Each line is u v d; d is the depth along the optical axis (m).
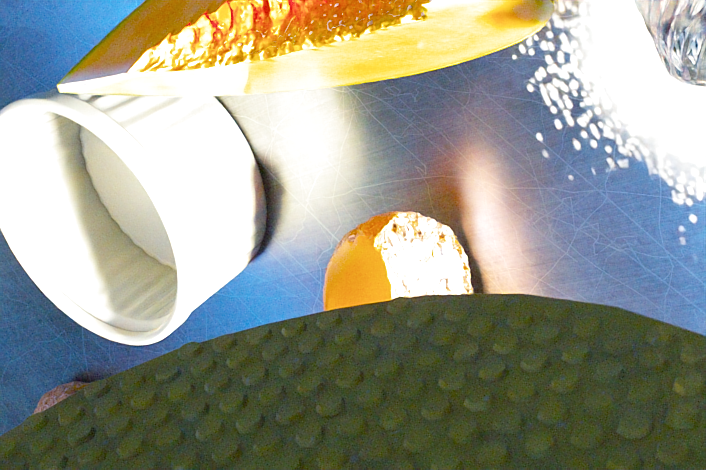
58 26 0.426
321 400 0.100
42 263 0.430
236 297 0.446
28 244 0.429
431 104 0.335
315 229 0.396
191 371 0.112
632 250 0.318
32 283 0.543
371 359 0.106
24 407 0.622
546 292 0.346
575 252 0.331
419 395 0.098
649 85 0.288
